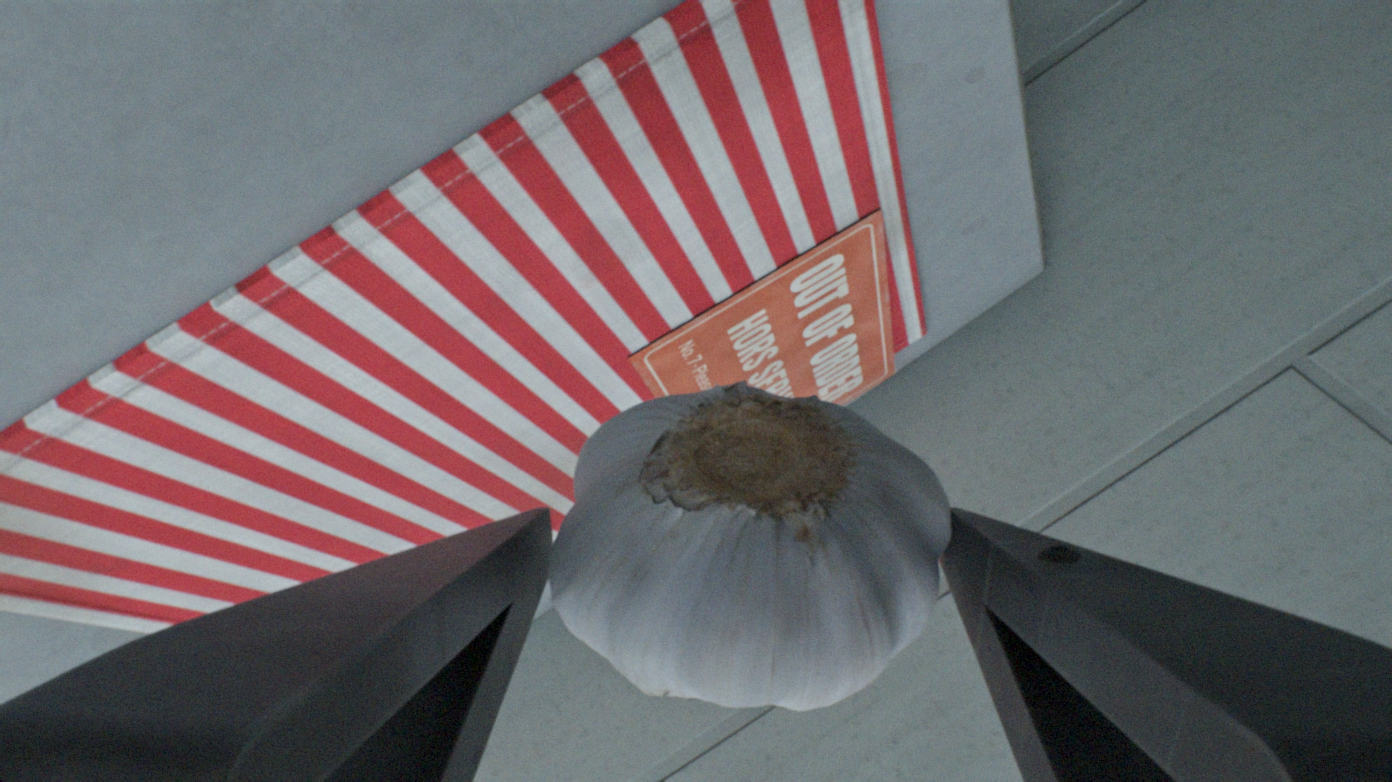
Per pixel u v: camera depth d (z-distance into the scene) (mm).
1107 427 467
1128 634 90
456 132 236
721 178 296
